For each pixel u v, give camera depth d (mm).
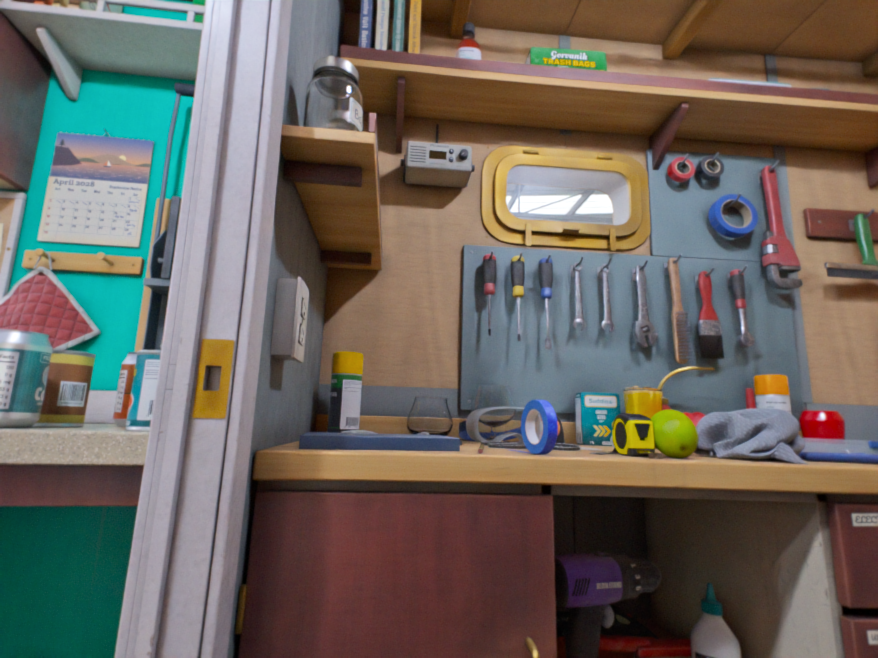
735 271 1208
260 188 544
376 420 1085
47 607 978
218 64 548
